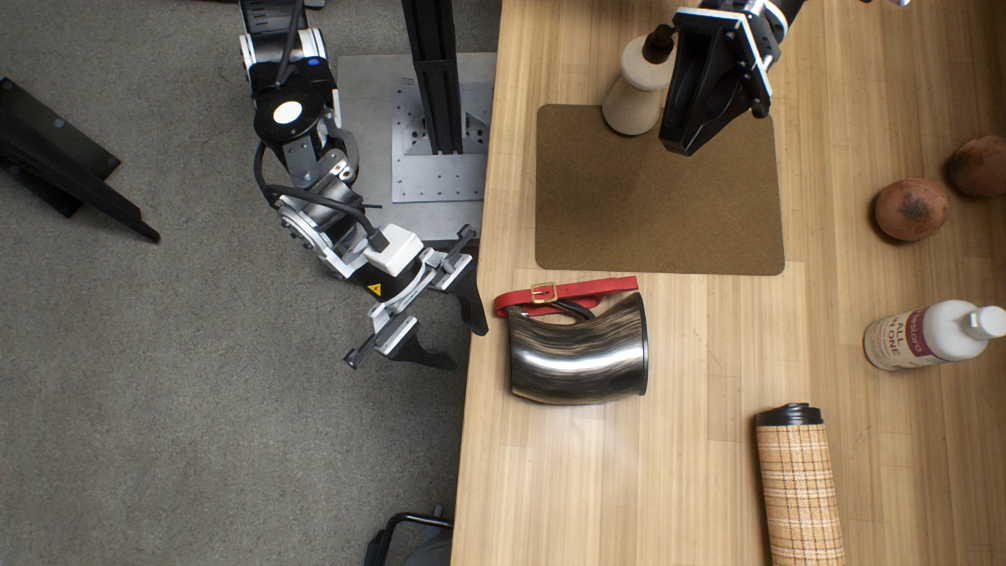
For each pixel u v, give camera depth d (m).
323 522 1.533
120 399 1.595
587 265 0.782
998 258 0.794
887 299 0.779
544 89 0.841
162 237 1.697
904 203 0.741
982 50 0.865
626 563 0.703
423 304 1.664
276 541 1.522
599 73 0.848
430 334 1.646
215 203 1.722
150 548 1.514
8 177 1.731
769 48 0.421
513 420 0.738
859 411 0.747
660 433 0.737
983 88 0.851
